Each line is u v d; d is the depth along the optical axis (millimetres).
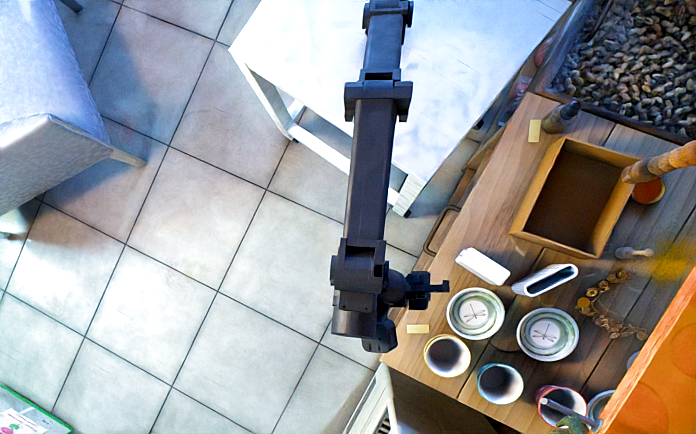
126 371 2274
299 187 2041
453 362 1077
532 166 1071
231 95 2099
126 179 2238
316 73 1154
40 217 2360
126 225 2246
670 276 1014
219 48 2105
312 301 2044
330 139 2001
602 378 1052
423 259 1845
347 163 1789
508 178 1084
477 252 1032
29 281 2389
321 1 1145
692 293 672
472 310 1103
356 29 1127
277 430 2103
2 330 2439
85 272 2309
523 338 1075
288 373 2081
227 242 2128
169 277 2203
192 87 2142
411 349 1149
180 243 2183
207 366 2172
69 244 2325
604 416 721
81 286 2317
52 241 2348
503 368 1075
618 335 1034
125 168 2237
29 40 1811
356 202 782
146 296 2235
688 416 677
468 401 1122
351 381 2016
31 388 2408
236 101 2095
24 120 1554
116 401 2293
